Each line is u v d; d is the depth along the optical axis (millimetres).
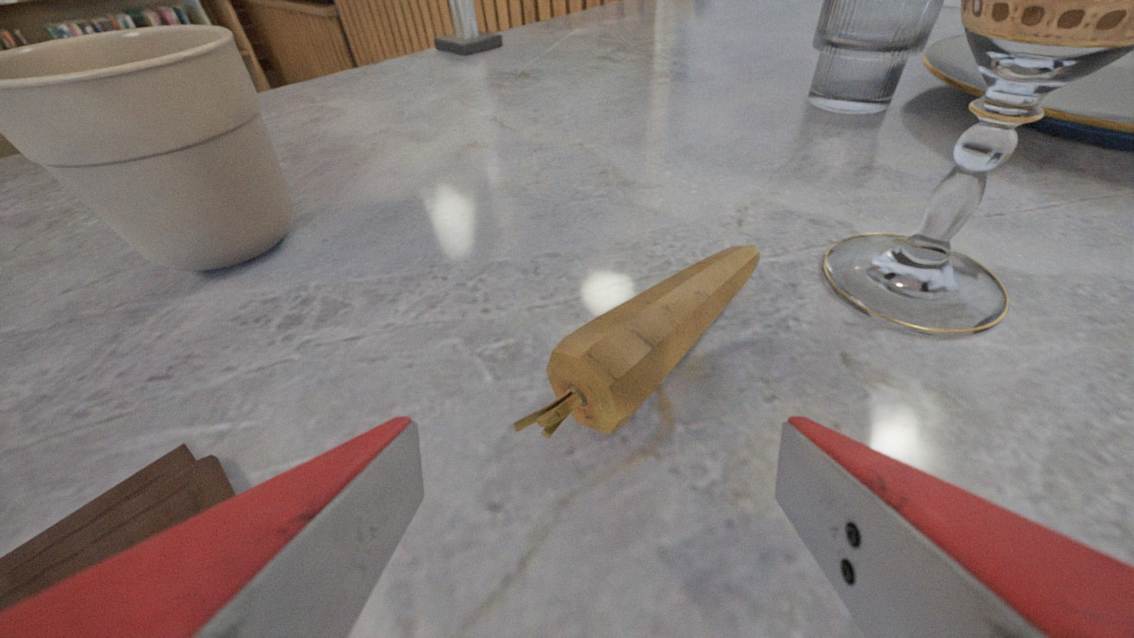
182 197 188
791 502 89
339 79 476
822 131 324
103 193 179
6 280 228
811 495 81
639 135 332
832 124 332
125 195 180
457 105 399
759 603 112
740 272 182
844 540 71
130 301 211
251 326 195
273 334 191
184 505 132
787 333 179
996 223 229
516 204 264
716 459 140
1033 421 146
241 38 2287
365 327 191
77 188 179
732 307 191
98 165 170
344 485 68
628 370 130
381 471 77
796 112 353
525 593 115
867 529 65
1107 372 159
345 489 67
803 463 84
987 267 204
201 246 204
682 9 683
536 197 269
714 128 336
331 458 74
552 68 474
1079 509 125
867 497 65
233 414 161
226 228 205
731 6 684
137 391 171
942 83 388
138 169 175
